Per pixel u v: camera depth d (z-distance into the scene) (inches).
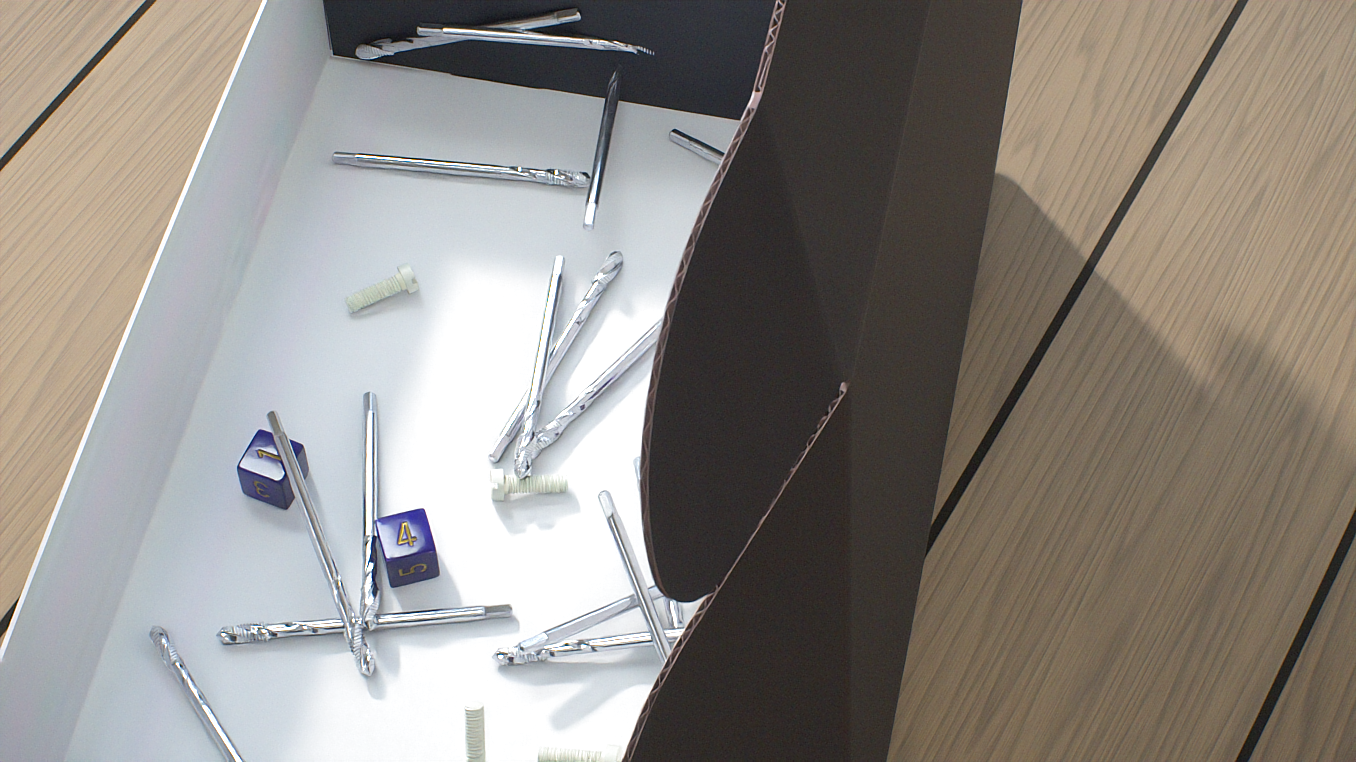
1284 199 33.86
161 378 29.96
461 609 29.65
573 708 29.15
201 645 29.52
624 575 30.16
